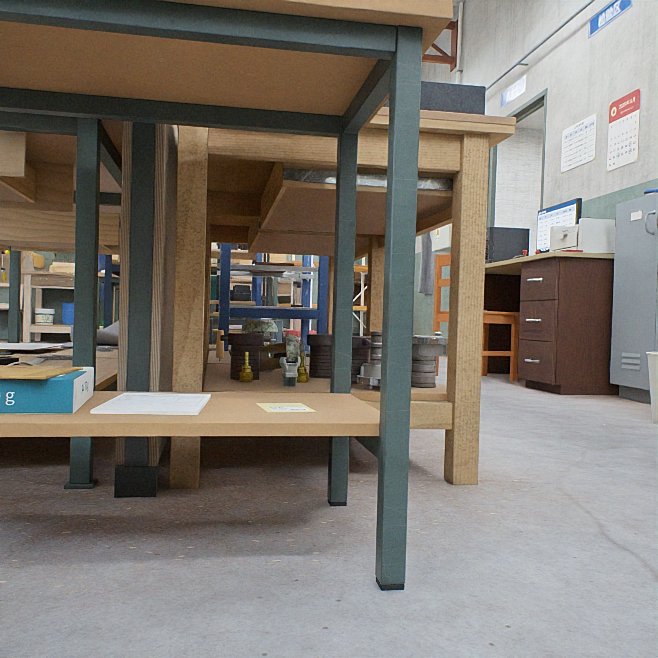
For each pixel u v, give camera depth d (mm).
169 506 1250
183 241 1368
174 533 1097
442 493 1400
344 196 1268
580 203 4101
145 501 1279
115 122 1413
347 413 1005
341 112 1249
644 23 3853
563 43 4744
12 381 907
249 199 2235
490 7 6049
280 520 1182
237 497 1323
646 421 2579
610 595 900
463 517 1233
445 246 6494
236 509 1241
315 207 1751
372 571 956
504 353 4184
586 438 2144
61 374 966
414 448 1885
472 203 1467
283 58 999
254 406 1054
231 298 4446
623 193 3992
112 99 1199
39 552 997
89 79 1116
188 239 1369
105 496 1307
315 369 1808
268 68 1041
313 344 1800
